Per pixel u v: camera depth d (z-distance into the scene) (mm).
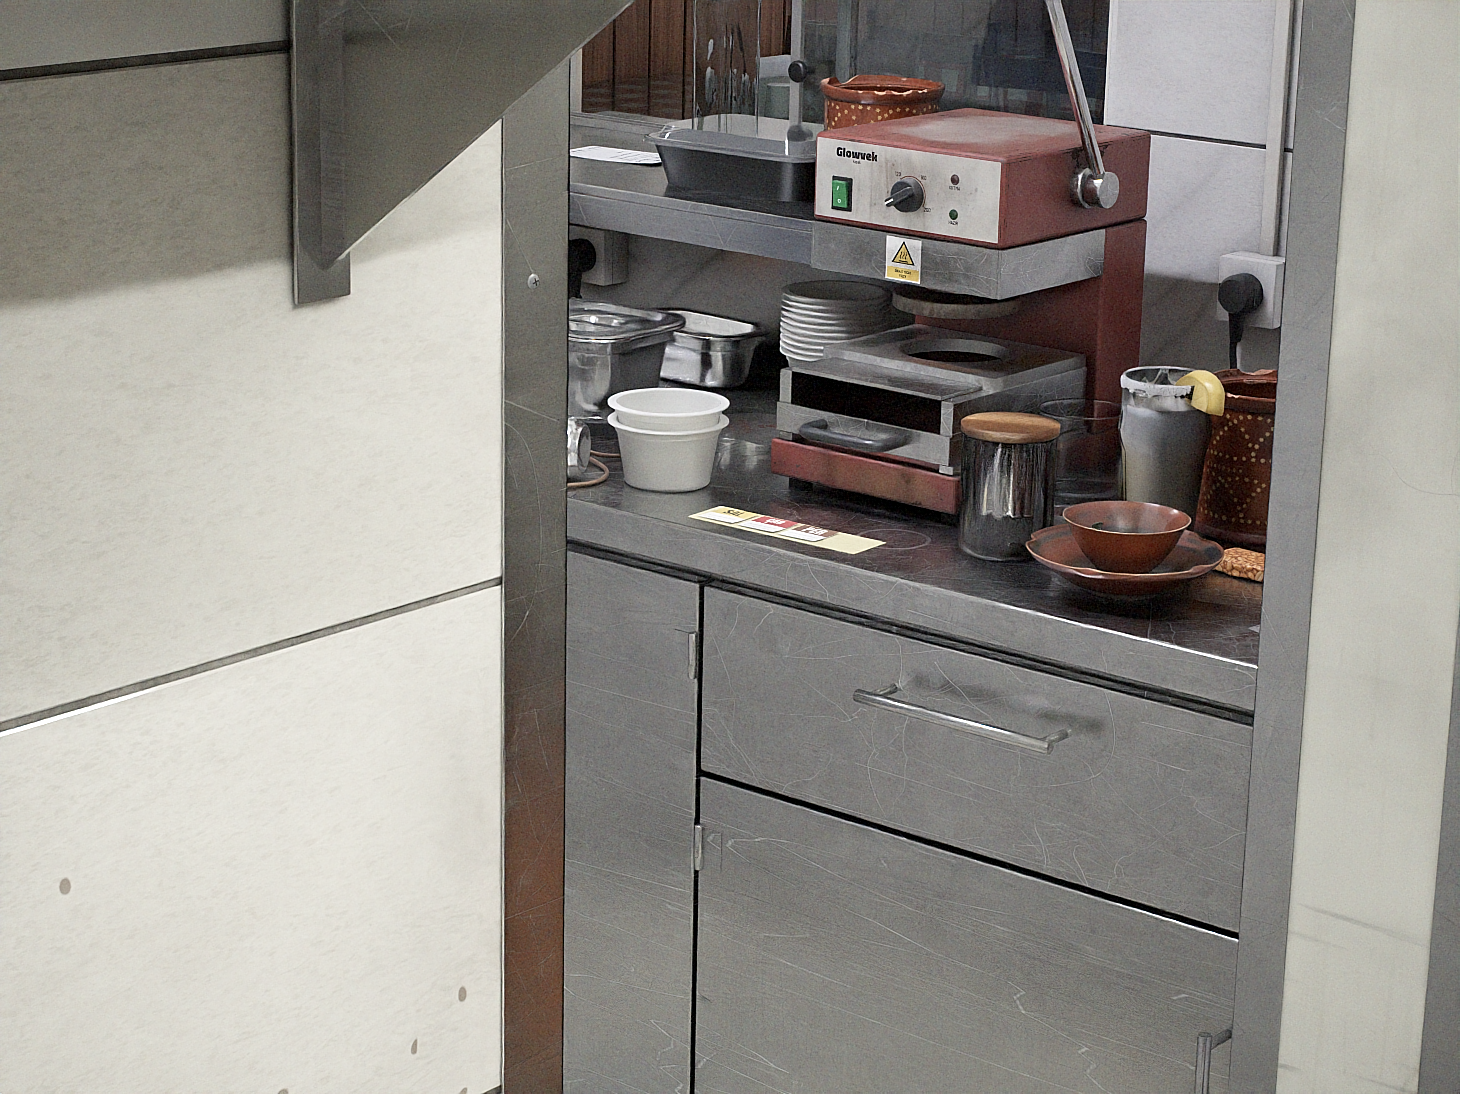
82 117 1208
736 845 2976
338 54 1280
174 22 1234
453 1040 1475
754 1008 3003
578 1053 3170
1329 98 2289
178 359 1267
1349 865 2408
